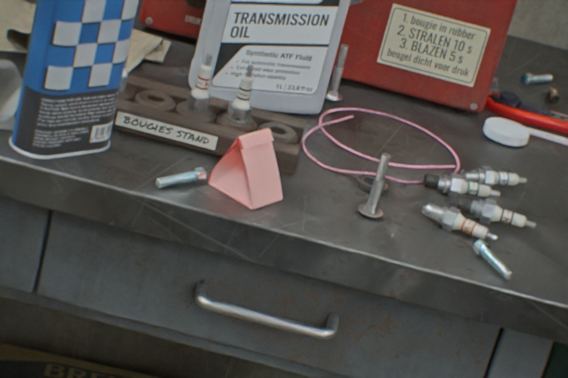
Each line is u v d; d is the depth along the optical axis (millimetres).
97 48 1478
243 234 1492
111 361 2418
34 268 1569
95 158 1528
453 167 1704
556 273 1543
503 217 1598
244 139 1505
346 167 1644
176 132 1587
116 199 1490
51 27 1444
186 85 1733
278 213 1516
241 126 1611
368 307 1550
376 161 1672
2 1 1788
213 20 1669
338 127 1729
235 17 1649
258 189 1515
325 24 1687
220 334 1579
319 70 1712
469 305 1499
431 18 1790
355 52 1816
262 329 1572
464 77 1815
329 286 1545
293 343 1575
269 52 1682
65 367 2232
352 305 1551
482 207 1598
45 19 1443
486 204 1596
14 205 1542
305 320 1563
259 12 1655
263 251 1497
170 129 1586
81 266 1563
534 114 1866
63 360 2311
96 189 1487
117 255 1554
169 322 1579
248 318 1523
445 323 1549
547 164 1775
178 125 1584
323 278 1503
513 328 1505
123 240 1547
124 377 2243
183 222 1493
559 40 2142
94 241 1550
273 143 1596
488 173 1668
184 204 1488
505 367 1563
